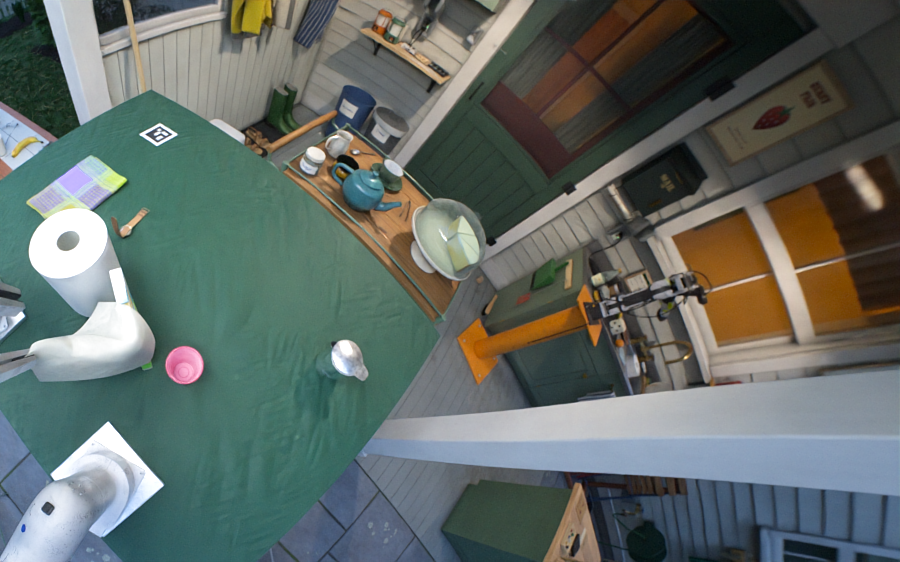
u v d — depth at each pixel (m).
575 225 0.780
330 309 0.653
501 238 1.347
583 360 0.894
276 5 0.819
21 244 0.685
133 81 0.998
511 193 1.077
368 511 1.414
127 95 1.050
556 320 0.874
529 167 0.851
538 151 0.786
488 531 1.034
